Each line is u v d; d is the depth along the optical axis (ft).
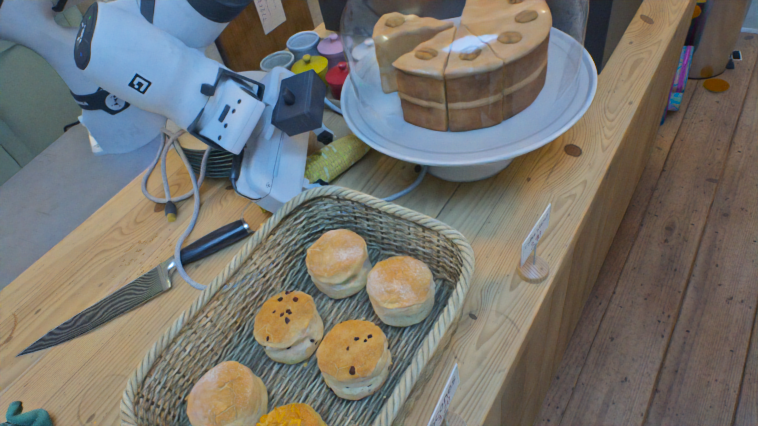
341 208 1.954
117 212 2.471
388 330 1.744
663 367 4.378
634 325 4.671
